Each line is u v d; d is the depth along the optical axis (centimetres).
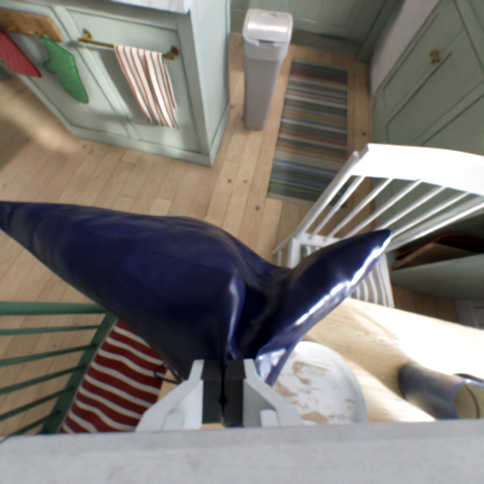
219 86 118.0
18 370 92.7
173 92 95.1
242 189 136.4
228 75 129.0
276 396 6.7
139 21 71.3
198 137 117.8
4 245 114.6
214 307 9.7
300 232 70.1
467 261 66.0
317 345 34.0
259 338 10.7
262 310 14.2
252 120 147.8
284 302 11.2
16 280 107.7
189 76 85.4
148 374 53.5
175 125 107.2
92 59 88.6
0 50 90.2
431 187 89.1
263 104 134.3
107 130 132.6
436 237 87.1
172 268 11.1
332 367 33.6
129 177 136.1
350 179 143.7
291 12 181.4
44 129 149.0
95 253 11.1
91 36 80.3
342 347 35.7
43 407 88.0
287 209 131.9
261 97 129.6
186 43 74.2
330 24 182.7
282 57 106.7
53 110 125.8
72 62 87.0
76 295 106.1
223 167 142.8
